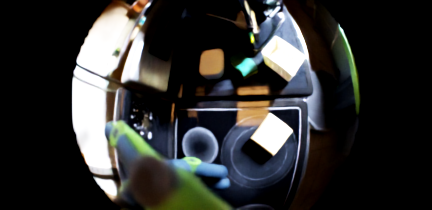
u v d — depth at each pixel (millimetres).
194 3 389
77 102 423
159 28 426
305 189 881
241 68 488
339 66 870
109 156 740
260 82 478
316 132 1037
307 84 406
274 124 405
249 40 436
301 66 427
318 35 1169
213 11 389
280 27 487
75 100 386
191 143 523
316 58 1165
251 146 442
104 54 666
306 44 1240
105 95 802
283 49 430
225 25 440
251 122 461
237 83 508
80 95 473
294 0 1382
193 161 92
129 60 355
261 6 290
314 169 924
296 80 427
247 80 497
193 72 590
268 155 412
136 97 391
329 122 797
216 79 543
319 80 910
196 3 383
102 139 710
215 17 421
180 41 596
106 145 742
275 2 325
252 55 510
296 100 414
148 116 432
